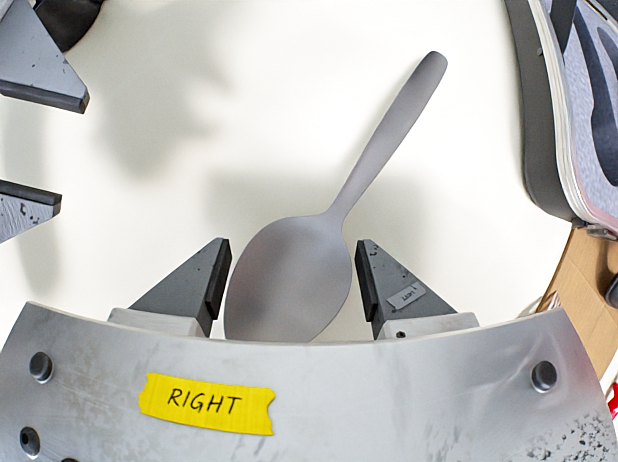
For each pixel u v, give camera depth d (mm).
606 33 87
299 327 96
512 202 149
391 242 153
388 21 149
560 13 78
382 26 150
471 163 150
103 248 160
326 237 110
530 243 149
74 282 163
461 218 151
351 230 154
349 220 154
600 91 99
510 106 147
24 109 164
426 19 148
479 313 152
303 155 154
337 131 153
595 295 142
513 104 147
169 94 156
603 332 142
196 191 157
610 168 105
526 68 126
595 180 92
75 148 160
